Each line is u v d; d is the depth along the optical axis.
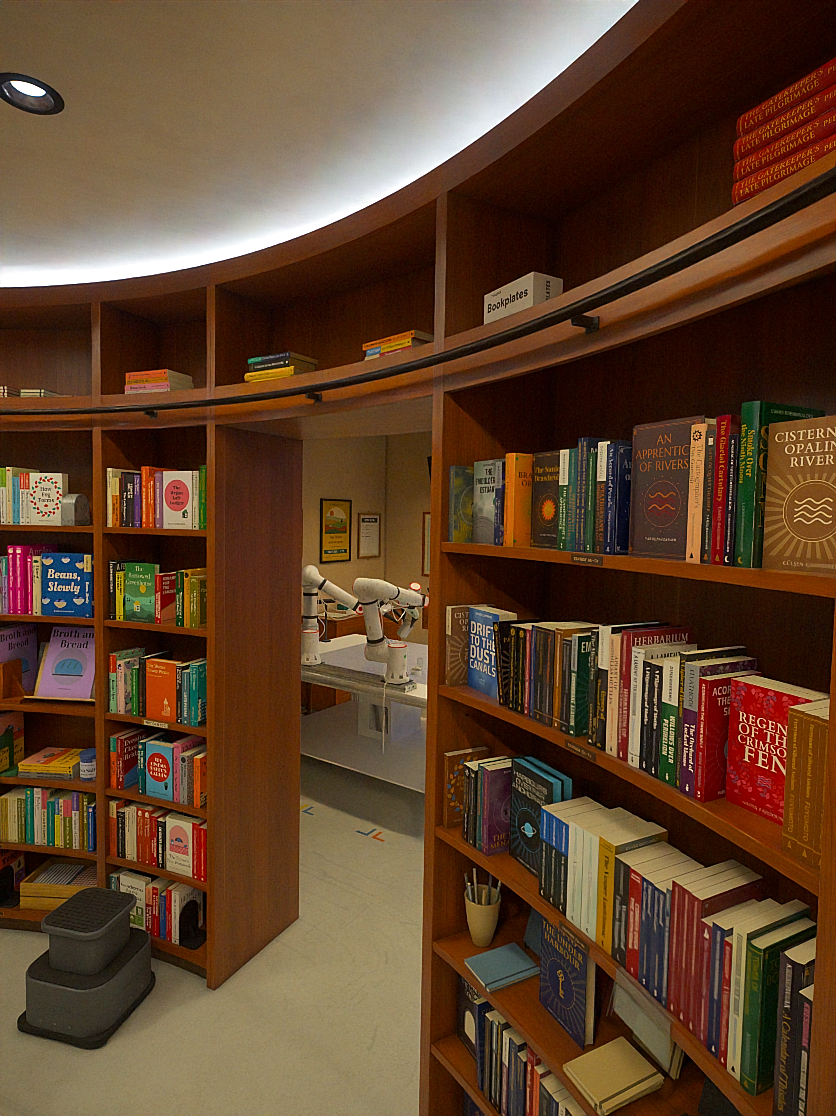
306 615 4.318
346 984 2.497
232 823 2.497
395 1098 2.012
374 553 6.977
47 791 2.723
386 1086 2.054
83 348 2.897
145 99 1.559
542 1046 1.389
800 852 0.846
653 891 1.108
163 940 2.577
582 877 1.285
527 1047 1.451
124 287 2.477
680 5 1.021
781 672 1.199
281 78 1.475
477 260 1.665
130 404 2.495
